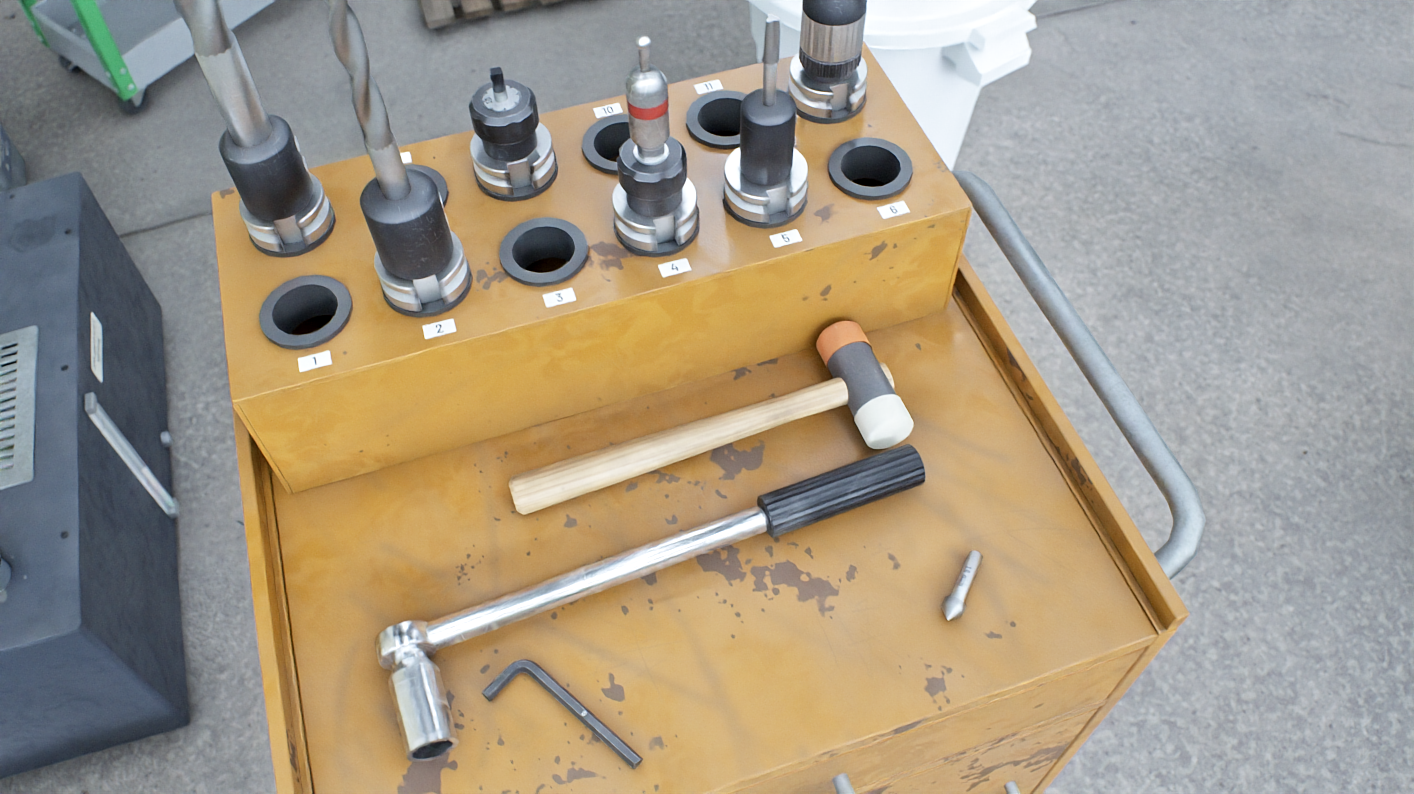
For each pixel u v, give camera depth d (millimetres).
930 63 1644
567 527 837
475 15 2386
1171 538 851
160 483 1681
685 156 787
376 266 783
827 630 786
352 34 635
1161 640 794
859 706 754
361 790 726
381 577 815
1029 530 829
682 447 850
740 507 844
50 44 2315
